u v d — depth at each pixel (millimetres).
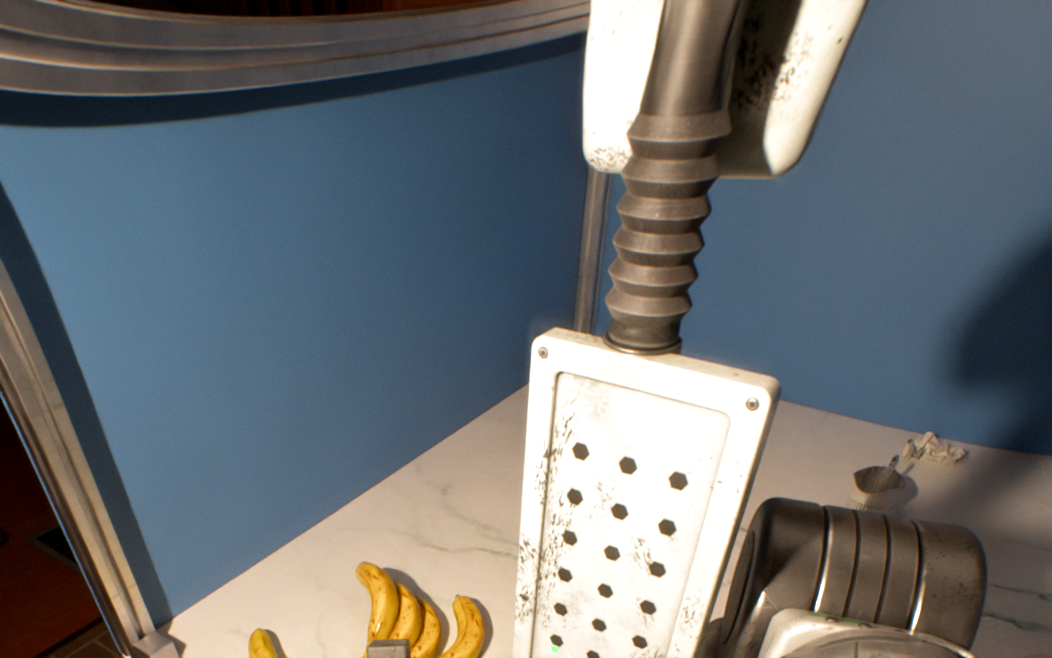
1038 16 1110
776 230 1331
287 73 787
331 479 1170
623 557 364
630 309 289
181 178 772
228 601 1040
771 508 402
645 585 366
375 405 1187
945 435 1360
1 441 3248
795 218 1305
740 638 397
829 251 1303
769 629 376
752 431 286
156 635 934
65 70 636
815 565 376
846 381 1405
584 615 404
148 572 946
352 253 1012
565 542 381
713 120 247
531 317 1478
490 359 1415
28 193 670
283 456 1062
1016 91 1133
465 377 1369
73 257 715
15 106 651
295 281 951
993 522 1155
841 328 1359
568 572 392
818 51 255
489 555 1114
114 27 656
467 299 1276
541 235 1385
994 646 945
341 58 835
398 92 966
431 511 1209
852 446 1350
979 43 1132
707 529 323
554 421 342
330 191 937
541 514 376
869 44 1172
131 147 723
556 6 1110
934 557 367
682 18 234
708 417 296
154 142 738
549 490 367
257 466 1028
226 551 1045
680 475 319
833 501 1210
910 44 1156
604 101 281
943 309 1262
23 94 653
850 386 1406
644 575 363
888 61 1170
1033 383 1257
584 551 377
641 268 279
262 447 1022
